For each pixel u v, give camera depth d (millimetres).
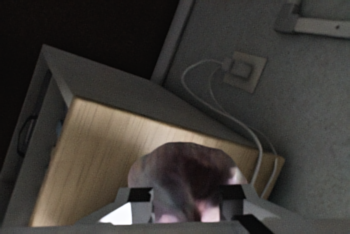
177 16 1101
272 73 677
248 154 538
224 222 118
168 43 1105
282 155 601
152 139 478
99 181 468
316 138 551
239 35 806
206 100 852
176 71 1034
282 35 682
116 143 462
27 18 991
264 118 663
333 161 516
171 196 169
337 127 525
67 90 507
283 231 111
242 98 735
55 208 458
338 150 513
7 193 958
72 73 649
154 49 1136
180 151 176
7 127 1050
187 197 166
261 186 563
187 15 1053
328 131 536
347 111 518
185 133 492
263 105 675
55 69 658
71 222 470
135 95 674
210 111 825
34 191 753
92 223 135
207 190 168
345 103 524
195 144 185
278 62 671
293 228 112
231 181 175
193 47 982
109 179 472
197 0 1039
